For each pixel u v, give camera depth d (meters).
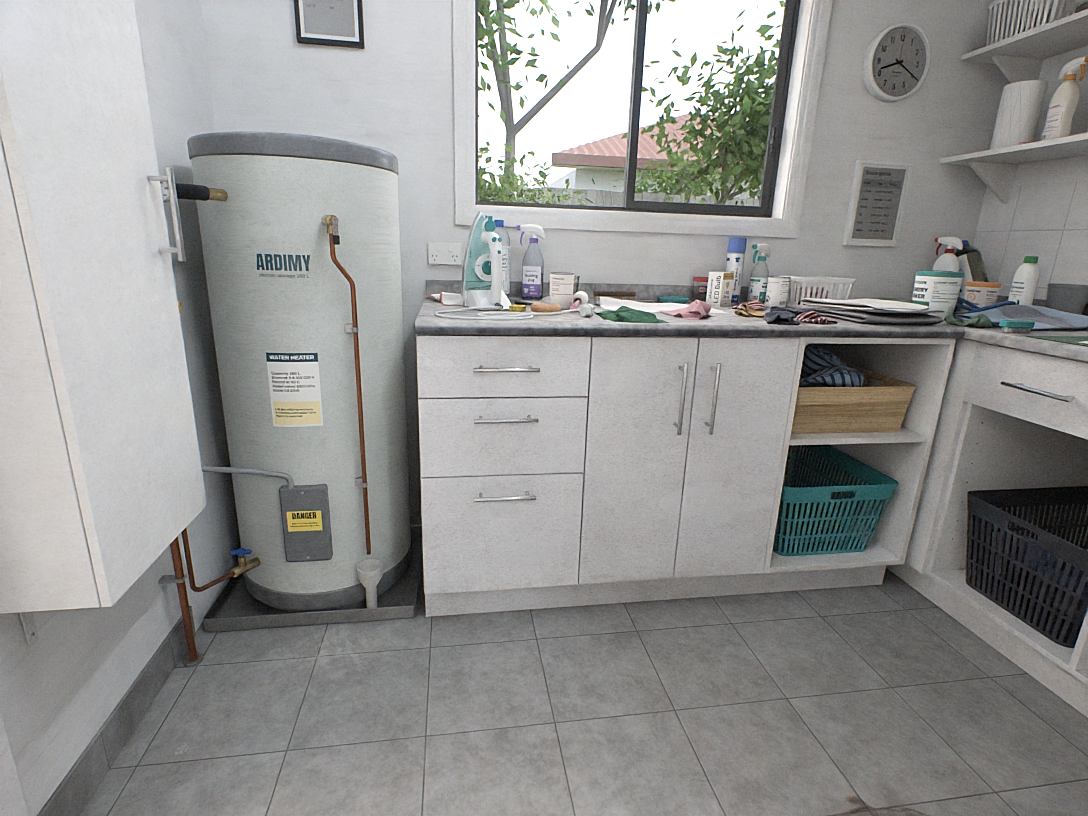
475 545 1.597
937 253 2.248
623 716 1.372
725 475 1.663
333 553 1.647
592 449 1.572
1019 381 1.502
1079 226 1.933
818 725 1.364
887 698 1.455
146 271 1.040
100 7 0.912
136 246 1.008
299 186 1.369
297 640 1.593
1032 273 1.853
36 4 0.770
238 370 1.502
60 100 0.815
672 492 1.651
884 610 1.818
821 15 1.976
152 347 1.057
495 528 1.592
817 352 1.810
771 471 1.684
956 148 2.205
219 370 1.576
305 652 1.548
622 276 2.136
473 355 1.447
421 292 2.036
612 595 1.798
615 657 1.569
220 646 1.560
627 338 1.500
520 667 1.520
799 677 1.517
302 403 1.507
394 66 1.829
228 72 1.762
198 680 1.438
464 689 1.438
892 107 2.121
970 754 1.298
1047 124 1.884
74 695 1.099
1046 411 1.435
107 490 0.914
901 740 1.330
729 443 1.636
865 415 1.748
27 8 0.754
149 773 1.187
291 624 1.644
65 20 0.828
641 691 1.451
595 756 1.261
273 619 1.630
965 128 2.188
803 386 1.794
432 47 1.831
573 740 1.300
